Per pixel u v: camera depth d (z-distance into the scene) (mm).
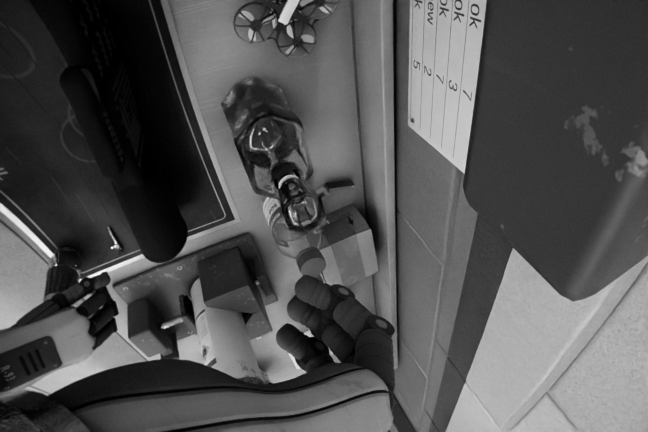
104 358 1632
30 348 223
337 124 552
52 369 239
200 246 560
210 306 515
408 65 431
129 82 343
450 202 465
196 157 465
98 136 259
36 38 281
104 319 290
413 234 617
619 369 288
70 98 227
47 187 365
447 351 668
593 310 298
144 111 386
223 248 576
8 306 1182
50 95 313
